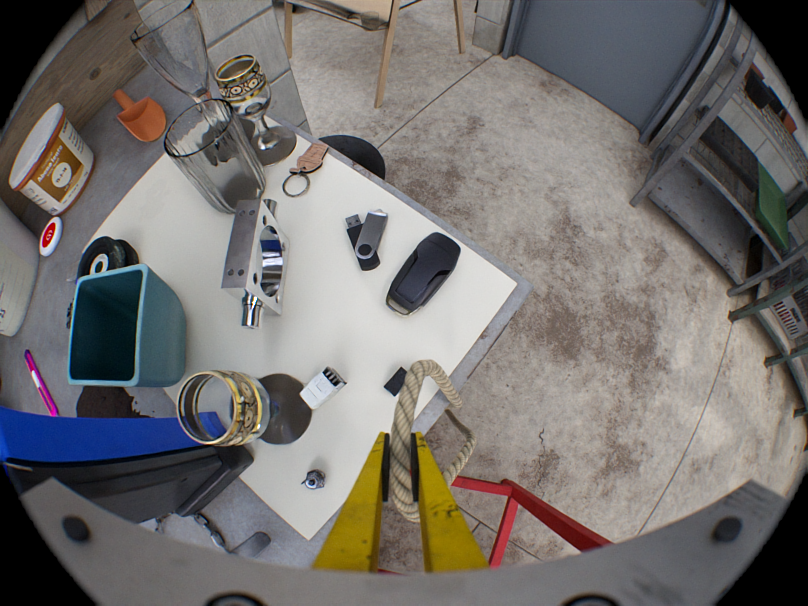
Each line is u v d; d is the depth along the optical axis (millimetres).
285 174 333
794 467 860
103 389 266
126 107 361
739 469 962
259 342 282
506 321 290
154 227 318
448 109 1492
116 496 111
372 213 306
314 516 240
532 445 1063
